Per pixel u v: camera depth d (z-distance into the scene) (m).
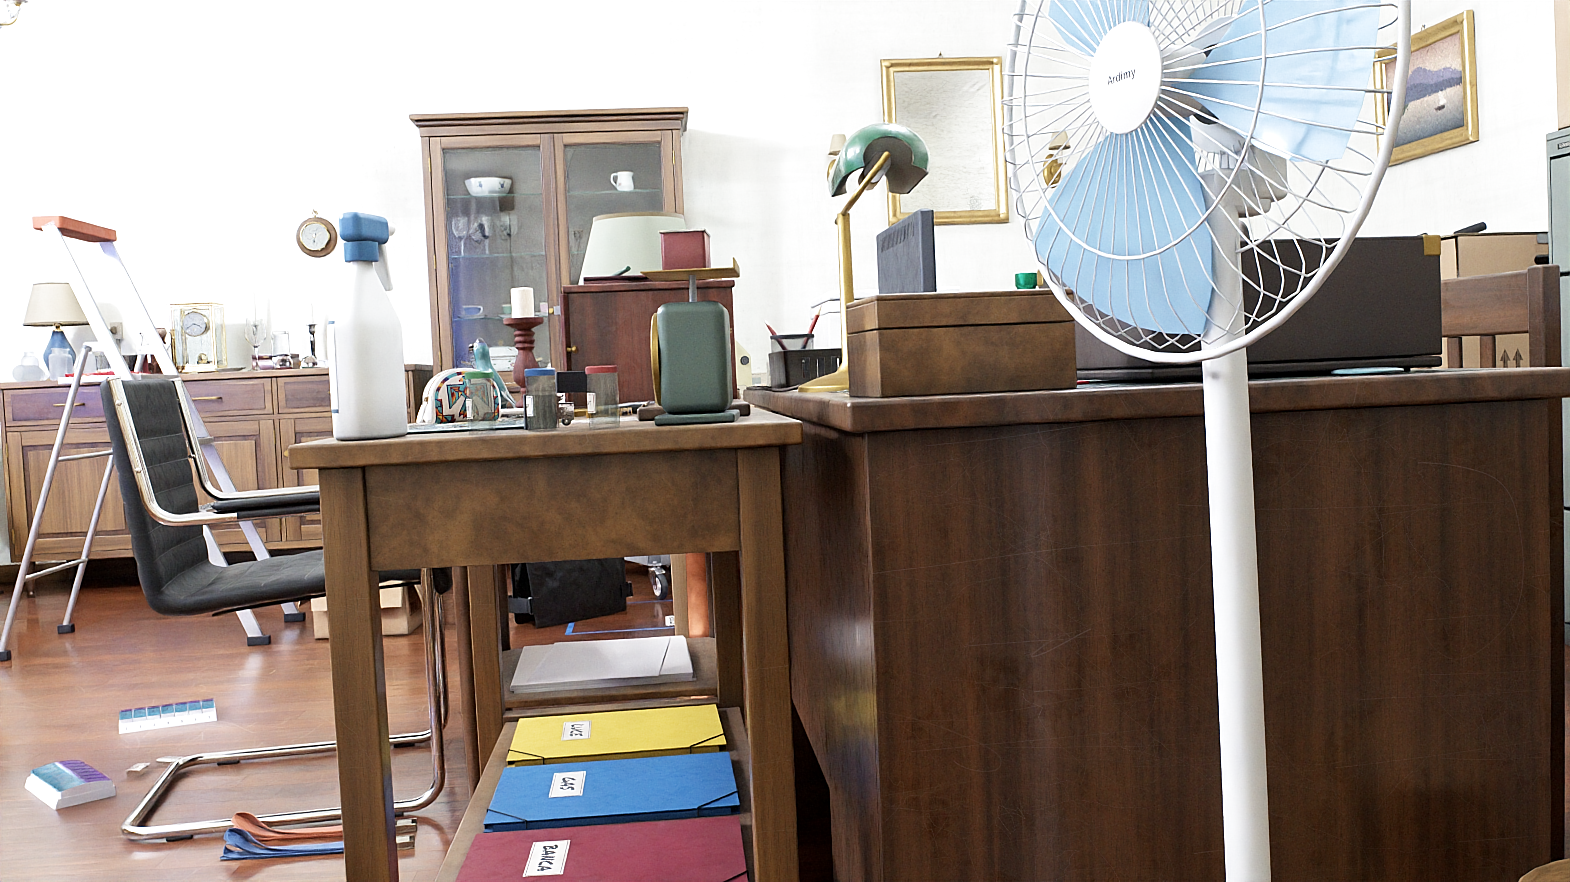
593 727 2.094
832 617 1.536
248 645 4.088
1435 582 1.284
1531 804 1.306
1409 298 1.386
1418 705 1.288
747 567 1.310
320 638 4.150
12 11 5.672
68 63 5.707
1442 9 4.686
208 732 3.042
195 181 5.788
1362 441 1.269
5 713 3.299
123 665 3.859
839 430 1.395
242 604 2.337
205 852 2.230
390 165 5.873
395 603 4.119
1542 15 4.150
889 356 1.243
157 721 3.100
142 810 2.403
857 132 1.723
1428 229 4.857
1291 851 1.281
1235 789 0.977
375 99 5.853
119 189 5.755
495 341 5.935
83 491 5.313
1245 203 0.953
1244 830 0.976
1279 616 1.269
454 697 3.300
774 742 1.321
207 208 5.798
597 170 5.948
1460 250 3.706
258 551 4.480
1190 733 1.265
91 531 4.440
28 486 5.294
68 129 5.720
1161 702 1.260
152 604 2.296
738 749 1.977
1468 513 1.285
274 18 5.791
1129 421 1.244
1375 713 1.284
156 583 2.296
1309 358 1.371
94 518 4.438
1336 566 1.272
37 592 5.455
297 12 5.800
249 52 5.787
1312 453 1.265
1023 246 6.189
